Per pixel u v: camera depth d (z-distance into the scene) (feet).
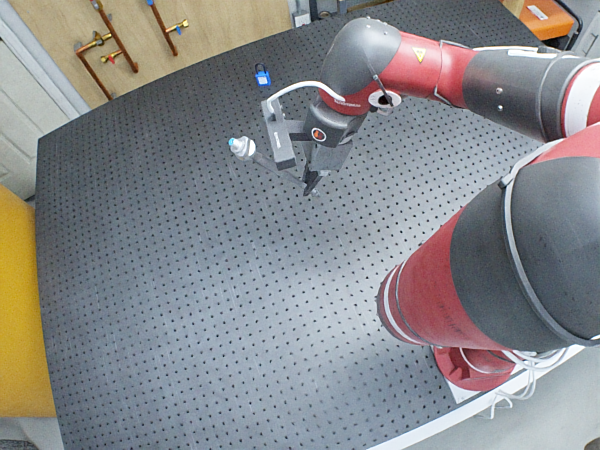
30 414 4.311
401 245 3.048
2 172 5.980
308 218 3.238
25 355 3.585
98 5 4.044
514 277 0.538
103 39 4.539
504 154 3.267
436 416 2.498
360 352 2.758
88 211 3.556
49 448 4.921
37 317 3.739
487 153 3.291
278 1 5.319
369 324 2.832
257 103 3.819
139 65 5.424
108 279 3.232
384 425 2.524
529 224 0.498
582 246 0.417
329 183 3.348
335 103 1.699
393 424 2.519
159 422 2.693
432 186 3.222
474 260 0.639
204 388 2.774
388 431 2.503
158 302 3.093
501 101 1.161
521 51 1.137
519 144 3.292
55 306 3.187
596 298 0.421
